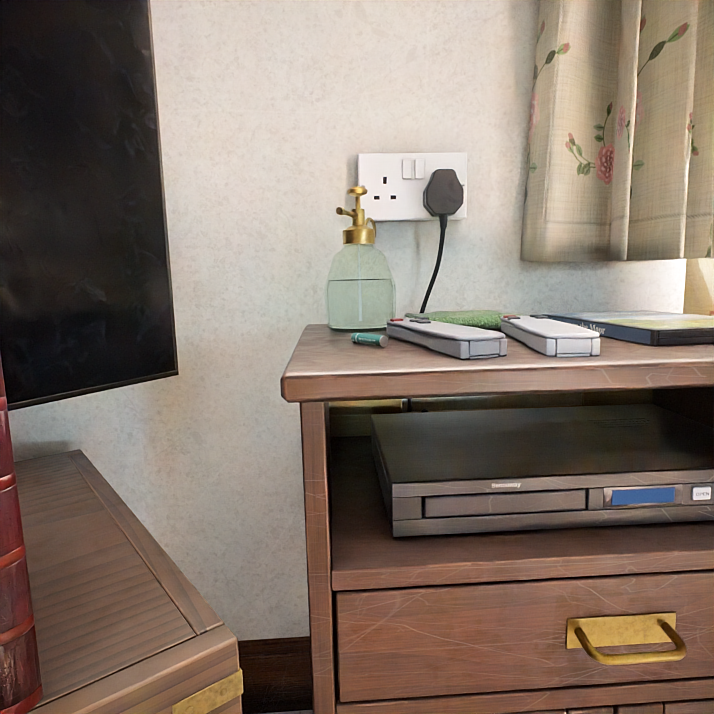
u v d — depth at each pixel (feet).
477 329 1.450
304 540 2.667
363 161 2.305
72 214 1.835
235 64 2.321
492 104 2.412
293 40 2.321
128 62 1.982
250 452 2.582
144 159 2.063
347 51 2.341
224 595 2.684
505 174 2.462
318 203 2.429
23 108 1.682
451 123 2.414
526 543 1.445
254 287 2.467
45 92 1.736
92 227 1.899
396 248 2.481
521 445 1.730
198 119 2.345
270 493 2.619
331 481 1.913
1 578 0.837
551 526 1.486
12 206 1.671
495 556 1.383
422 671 1.394
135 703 0.939
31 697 0.889
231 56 2.315
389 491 1.505
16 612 0.860
